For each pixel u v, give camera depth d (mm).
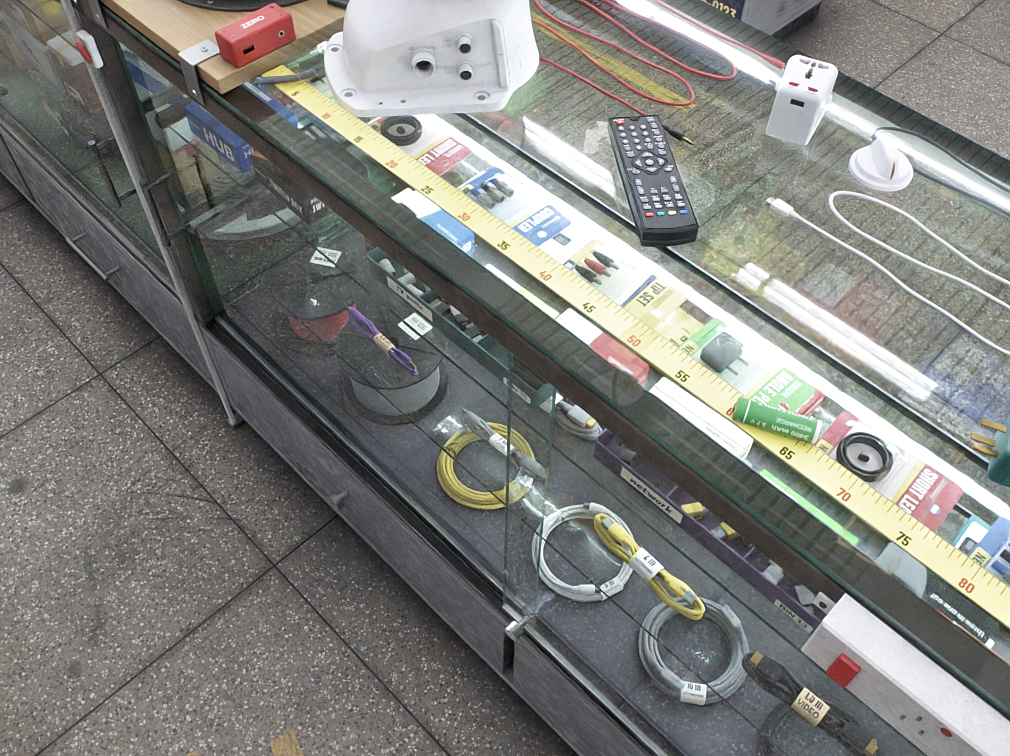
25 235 2128
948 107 2472
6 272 2059
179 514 1708
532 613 1173
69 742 1462
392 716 1497
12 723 1477
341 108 919
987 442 684
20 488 1733
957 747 587
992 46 2648
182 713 1493
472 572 1300
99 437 1804
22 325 1969
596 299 774
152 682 1522
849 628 617
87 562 1647
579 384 734
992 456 668
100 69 1156
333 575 1642
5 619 1581
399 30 870
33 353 1924
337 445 1423
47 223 2152
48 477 1749
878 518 656
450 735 1481
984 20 2727
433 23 866
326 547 1674
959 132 2410
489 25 871
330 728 1484
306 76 933
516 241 813
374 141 890
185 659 1546
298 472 1672
